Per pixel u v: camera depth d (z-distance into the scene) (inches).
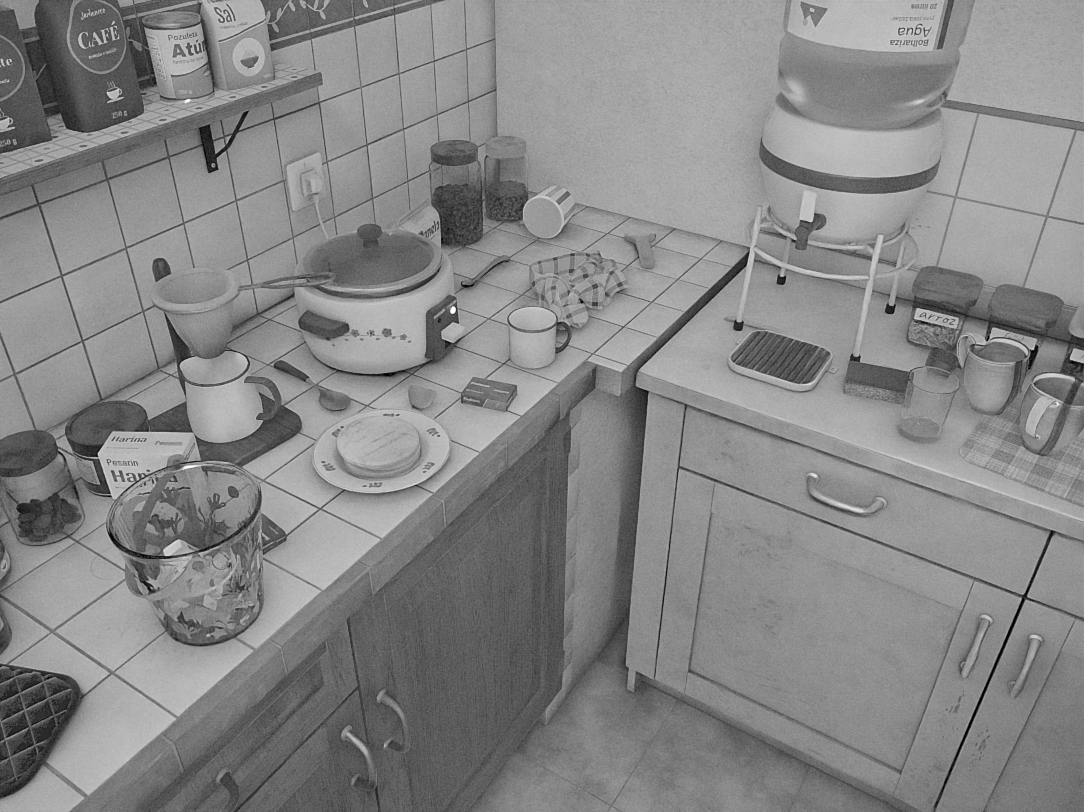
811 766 76.85
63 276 52.58
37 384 53.26
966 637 59.52
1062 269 63.63
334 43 64.18
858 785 75.00
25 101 44.42
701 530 67.64
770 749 78.13
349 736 49.85
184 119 49.10
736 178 73.63
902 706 65.70
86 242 53.07
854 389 59.44
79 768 36.68
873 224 58.27
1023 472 53.28
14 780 35.81
